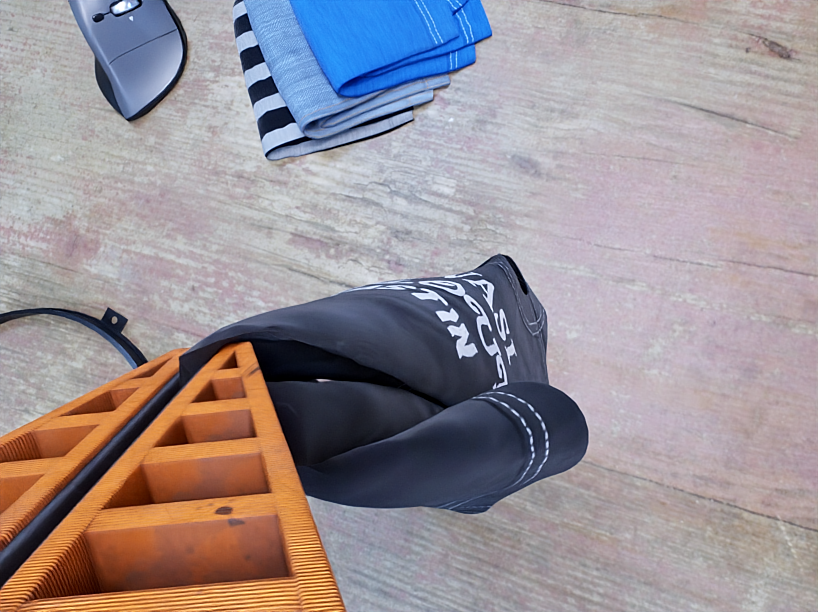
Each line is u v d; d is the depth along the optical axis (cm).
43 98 57.2
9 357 55.0
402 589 46.5
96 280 54.2
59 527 5.4
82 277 54.5
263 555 5.4
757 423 43.1
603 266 46.2
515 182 48.1
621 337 45.4
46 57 57.6
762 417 43.1
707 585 42.6
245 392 8.0
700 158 45.6
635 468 44.3
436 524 46.5
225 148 53.1
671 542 43.4
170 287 52.7
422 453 12.8
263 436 6.6
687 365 44.3
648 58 47.1
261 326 10.4
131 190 54.4
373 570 47.0
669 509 43.6
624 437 44.6
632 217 46.1
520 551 45.2
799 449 42.4
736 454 43.1
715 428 43.6
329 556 47.8
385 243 49.5
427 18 48.3
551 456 16.0
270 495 5.5
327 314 13.2
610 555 44.0
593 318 45.9
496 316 25.4
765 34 45.7
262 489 6.5
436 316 19.1
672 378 44.4
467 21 49.5
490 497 22.7
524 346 29.7
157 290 52.9
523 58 49.0
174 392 8.8
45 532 5.7
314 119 47.3
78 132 56.1
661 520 43.6
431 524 46.6
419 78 48.7
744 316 44.0
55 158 56.3
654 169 46.2
